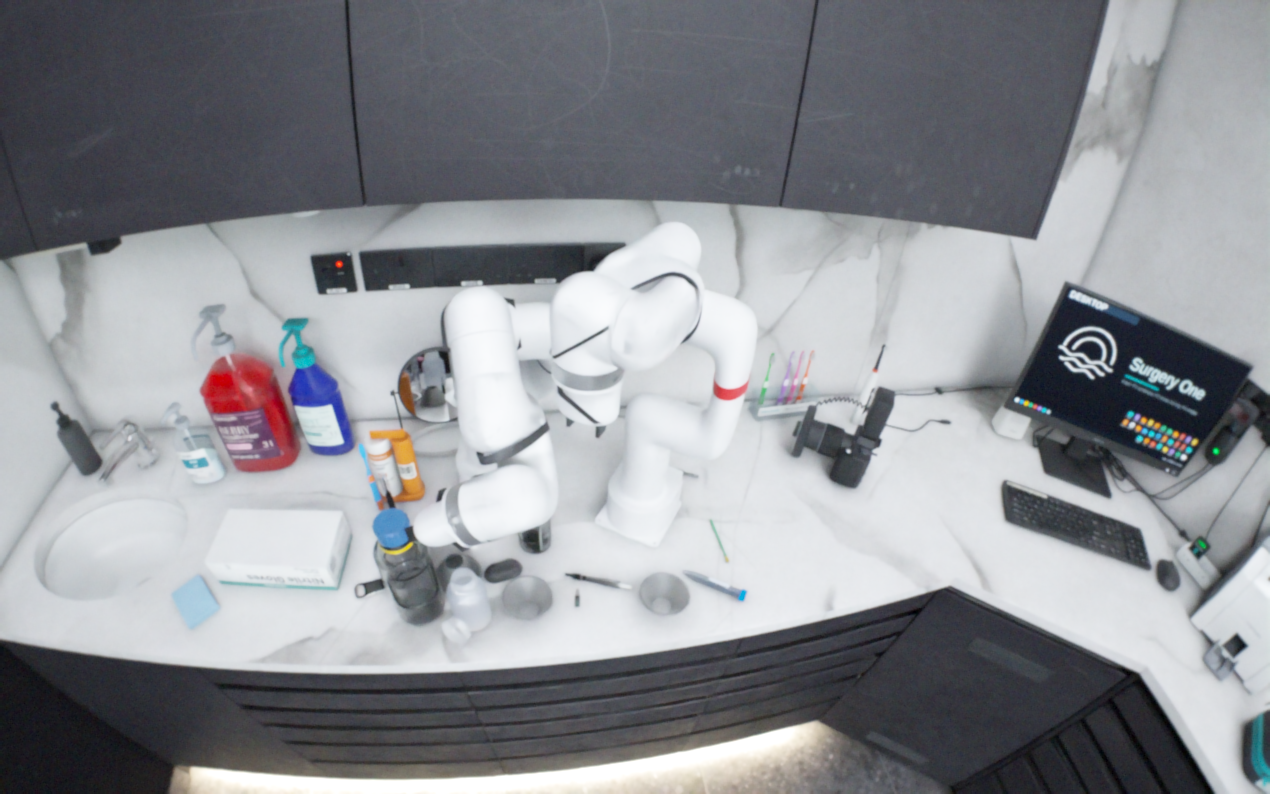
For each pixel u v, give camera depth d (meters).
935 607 0.989
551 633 0.786
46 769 0.598
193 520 0.852
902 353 1.346
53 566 0.735
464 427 0.573
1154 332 0.906
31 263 0.723
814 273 1.144
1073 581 0.885
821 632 0.948
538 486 0.577
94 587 0.806
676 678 0.941
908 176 0.662
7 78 0.327
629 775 1.358
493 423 0.565
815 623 0.912
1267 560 0.635
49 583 0.693
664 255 0.571
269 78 0.447
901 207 0.690
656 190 0.622
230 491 0.928
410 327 1.041
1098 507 1.070
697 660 0.952
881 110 0.598
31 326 0.777
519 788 1.294
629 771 1.368
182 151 0.462
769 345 1.243
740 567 0.918
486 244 0.969
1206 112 0.812
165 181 0.474
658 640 0.791
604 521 0.977
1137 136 1.032
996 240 1.174
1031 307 1.343
